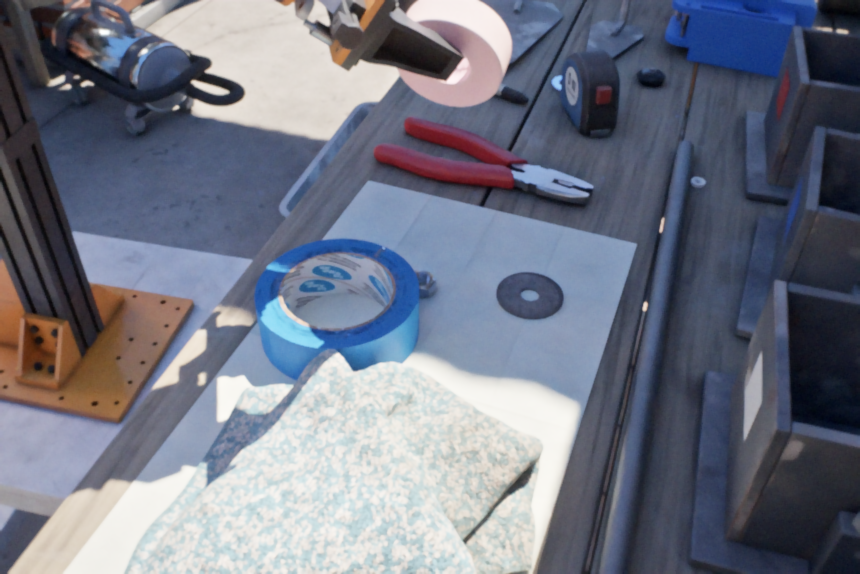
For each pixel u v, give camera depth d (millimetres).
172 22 2973
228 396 547
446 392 518
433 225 689
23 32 2473
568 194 705
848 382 501
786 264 563
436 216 698
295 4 461
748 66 904
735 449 485
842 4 995
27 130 891
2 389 1030
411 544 424
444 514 449
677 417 540
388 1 412
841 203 634
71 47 2382
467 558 431
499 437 473
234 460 479
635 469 489
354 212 701
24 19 2459
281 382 557
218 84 2337
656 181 744
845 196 629
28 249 961
